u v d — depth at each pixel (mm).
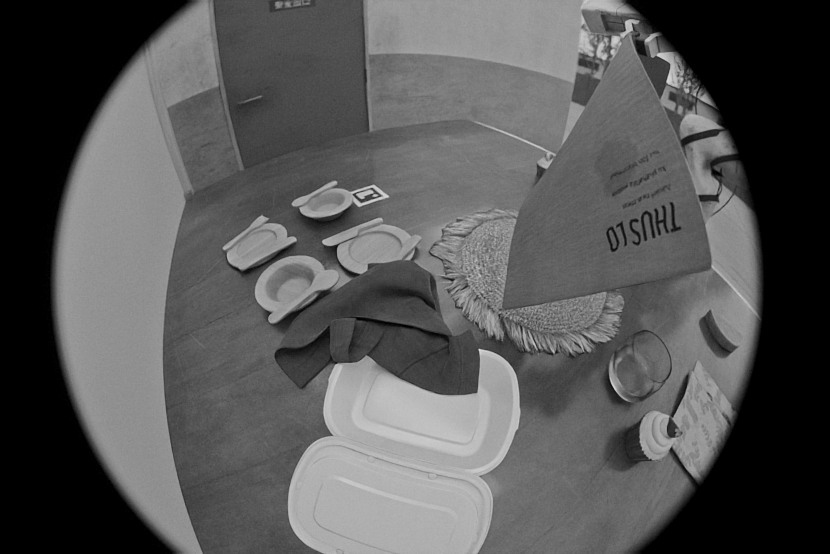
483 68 1690
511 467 232
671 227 92
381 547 160
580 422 257
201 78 805
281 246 457
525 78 1956
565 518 178
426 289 357
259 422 264
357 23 1050
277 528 177
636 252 118
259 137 1248
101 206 208
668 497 149
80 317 137
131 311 255
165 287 404
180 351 318
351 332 286
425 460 212
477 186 644
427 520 172
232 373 305
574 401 278
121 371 186
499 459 208
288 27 880
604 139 137
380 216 545
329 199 569
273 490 209
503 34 1504
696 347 298
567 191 183
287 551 159
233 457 227
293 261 411
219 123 1040
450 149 836
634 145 111
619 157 125
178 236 540
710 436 178
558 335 344
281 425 265
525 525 182
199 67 756
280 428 262
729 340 264
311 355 329
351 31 1075
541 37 1657
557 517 181
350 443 217
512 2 1275
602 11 120
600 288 146
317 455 217
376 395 295
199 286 415
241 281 423
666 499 149
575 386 292
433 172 696
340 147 868
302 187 655
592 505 180
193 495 179
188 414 253
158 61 578
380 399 292
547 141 2791
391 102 1563
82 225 160
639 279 115
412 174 686
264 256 440
